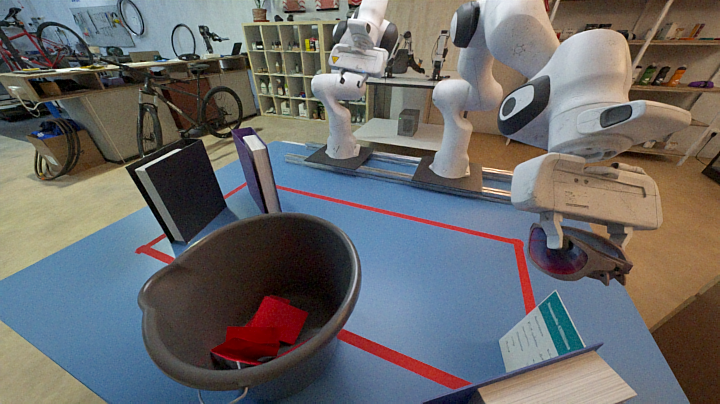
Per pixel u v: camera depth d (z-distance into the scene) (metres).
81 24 6.032
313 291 0.644
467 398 0.271
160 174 0.711
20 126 4.332
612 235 0.347
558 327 0.418
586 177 0.327
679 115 0.267
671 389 0.487
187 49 5.267
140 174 0.690
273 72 4.376
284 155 1.347
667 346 1.132
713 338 0.967
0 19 6.414
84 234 1.964
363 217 0.951
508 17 0.491
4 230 2.009
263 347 0.491
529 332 0.479
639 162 3.019
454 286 0.689
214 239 0.508
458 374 0.510
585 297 0.658
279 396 0.440
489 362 0.529
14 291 0.681
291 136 3.851
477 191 1.017
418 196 1.073
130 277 0.719
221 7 4.495
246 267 0.578
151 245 0.828
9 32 6.650
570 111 0.340
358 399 0.476
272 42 4.109
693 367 1.011
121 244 0.833
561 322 0.415
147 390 0.490
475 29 0.634
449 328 0.590
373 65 0.826
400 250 0.805
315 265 0.601
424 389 0.489
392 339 0.570
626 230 0.330
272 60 4.295
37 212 2.213
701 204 2.272
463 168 1.100
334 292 0.576
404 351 0.548
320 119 4.488
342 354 0.543
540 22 0.477
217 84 3.970
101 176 2.777
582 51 0.344
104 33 5.901
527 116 0.403
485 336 0.574
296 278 0.639
